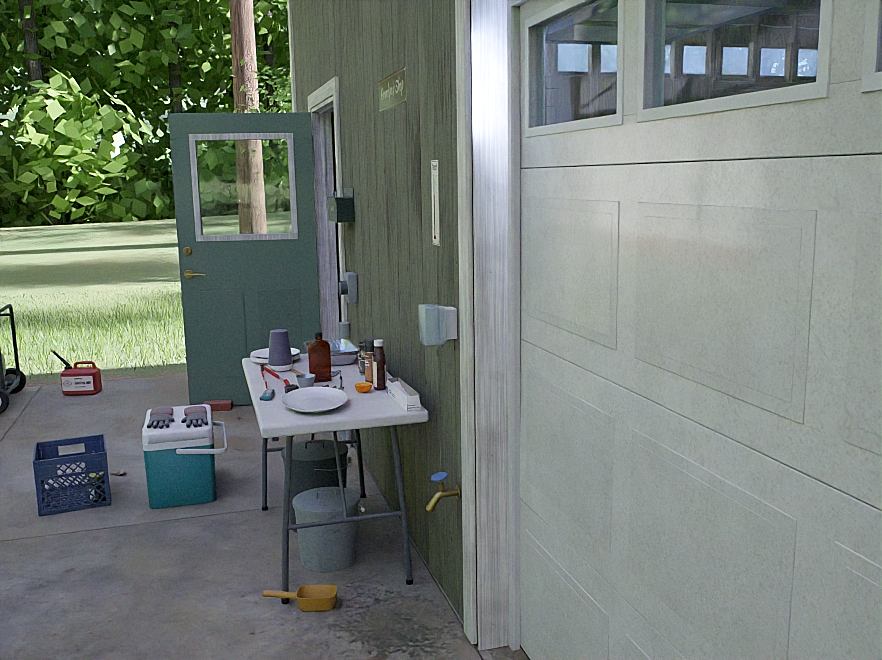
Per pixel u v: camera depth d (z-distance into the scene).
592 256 2.131
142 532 3.858
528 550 2.701
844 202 1.298
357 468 4.663
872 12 1.214
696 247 1.685
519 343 2.661
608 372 2.097
